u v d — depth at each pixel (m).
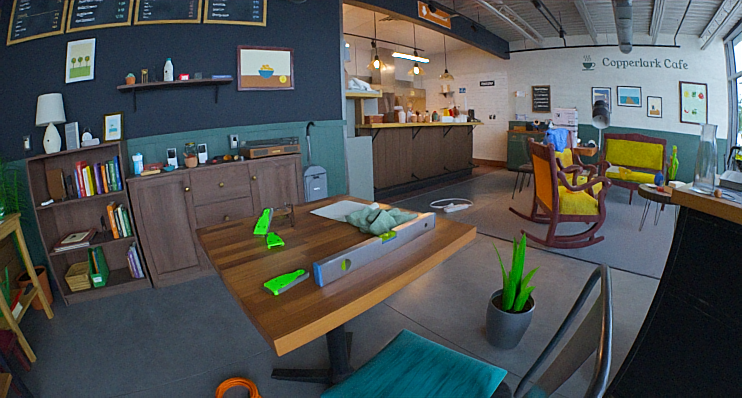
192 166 1.769
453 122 4.462
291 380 1.007
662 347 0.486
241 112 2.294
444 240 0.780
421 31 5.251
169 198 1.662
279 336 0.412
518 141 5.457
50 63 1.110
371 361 0.592
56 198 1.232
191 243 1.793
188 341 1.188
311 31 2.591
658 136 3.386
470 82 6.542
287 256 0.714
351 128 3.608
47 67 1.098
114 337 1.051
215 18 1.965
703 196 0.413
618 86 3.851
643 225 2.198
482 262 2.053
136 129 1.724
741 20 1.078
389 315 1.520
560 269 1.772
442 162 4.815
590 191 2.434
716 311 0.322
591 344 0.246
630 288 1.321
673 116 3.069
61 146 1.301
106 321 1.158
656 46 2.880
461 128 5.088
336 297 0.531
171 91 1.866
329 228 0.914
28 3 0.792
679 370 0.387
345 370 0.980
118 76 1.546
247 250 0.745
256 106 2.375
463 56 6.531
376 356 0.611
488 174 5.498
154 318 1.315
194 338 1.222
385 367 0.560
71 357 0.769
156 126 1.832
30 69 0.986
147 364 0.947
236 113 2.266
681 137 2.998
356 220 0.914
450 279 1.861
